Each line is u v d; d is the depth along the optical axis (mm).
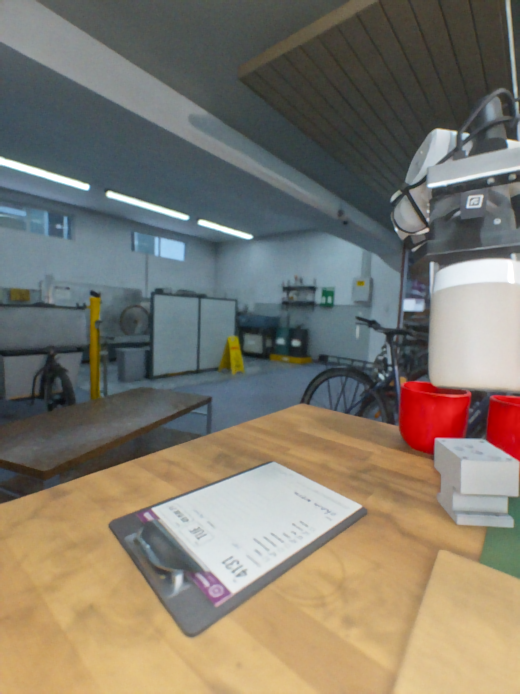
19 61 1654
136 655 219
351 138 2329
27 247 5736
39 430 1545
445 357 307
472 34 1445
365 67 1662
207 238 8512
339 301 6817
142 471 466
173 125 2258
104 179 4847
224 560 300
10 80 1798
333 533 346
